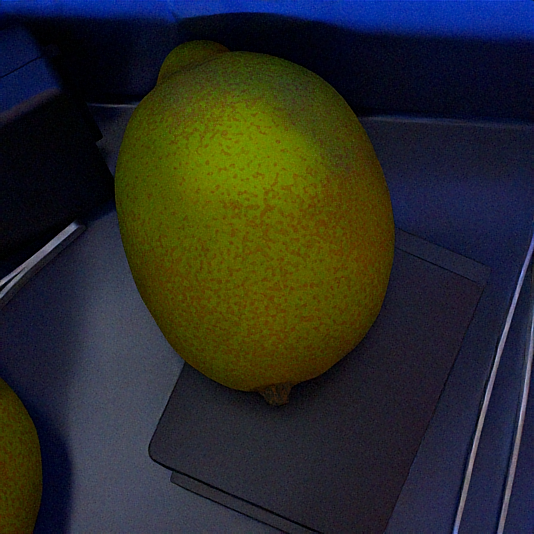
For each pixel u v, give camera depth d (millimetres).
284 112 394
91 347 479
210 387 449
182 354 415
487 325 478
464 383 475
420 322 451
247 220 387
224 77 400
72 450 474
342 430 446
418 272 453
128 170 408
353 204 395
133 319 481
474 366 476
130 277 483
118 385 477
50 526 470
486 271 458
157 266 401
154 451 447
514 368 475
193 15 416
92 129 472
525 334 477
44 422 476
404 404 447
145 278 407
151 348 479
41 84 416
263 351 397
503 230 483
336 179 393
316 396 447
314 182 390
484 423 473
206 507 470
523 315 478
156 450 447
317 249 389
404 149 488
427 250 459
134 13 417
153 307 411
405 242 460
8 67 420
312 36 426
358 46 432
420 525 468
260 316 391
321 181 391
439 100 475
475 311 479
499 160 487
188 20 420
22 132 423
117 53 451
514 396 474
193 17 418
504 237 483
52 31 436
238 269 388
